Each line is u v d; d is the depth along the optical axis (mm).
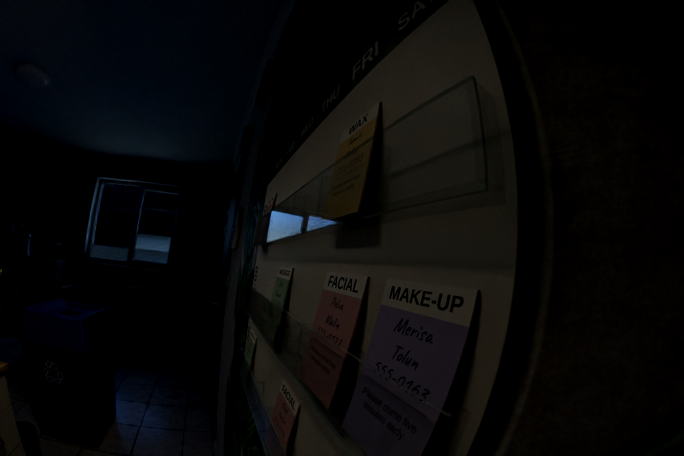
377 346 134
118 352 2540
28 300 2467
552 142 59
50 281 2738
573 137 50
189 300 3710
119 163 3190
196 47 1194
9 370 1340
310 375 196
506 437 67
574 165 52
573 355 51
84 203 3060
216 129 2377
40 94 1313
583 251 52
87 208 3085
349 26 245
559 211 60
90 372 1097
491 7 66
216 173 3682
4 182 2384
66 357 1005
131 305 2890
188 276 3673
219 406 1298
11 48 658
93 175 3065
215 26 1022
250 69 1437
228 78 1544
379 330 136
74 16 677
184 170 3531
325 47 330
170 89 1651
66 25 718
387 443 103
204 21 974
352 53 234
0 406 495
